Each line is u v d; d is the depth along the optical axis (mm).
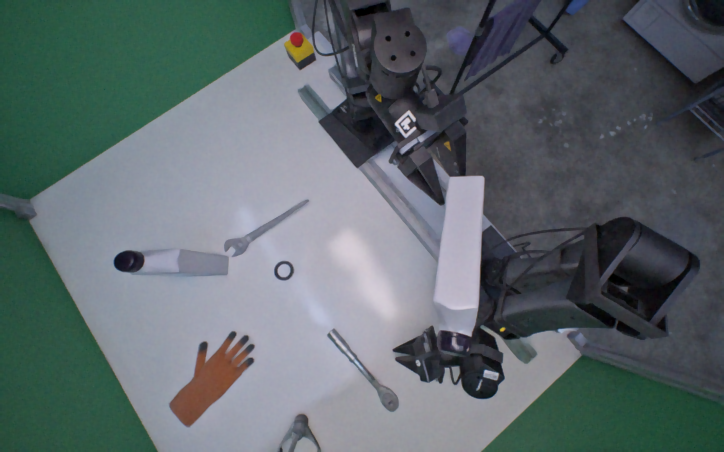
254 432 665
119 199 780
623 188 1698
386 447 658
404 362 590
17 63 552
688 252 300
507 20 1247
